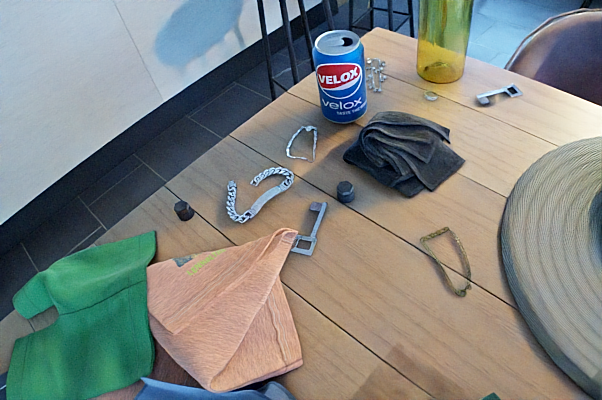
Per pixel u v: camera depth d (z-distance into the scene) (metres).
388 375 0.351
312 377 0.359
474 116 0.536
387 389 0.343
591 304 0.353
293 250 0.444
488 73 0.590
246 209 0.493
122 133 1.665
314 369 0.364
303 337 0.385
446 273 0.403
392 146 0.482
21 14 1.123
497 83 0.573
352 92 0.511
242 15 1.771
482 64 0.606
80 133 1.488
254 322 0.383
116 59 1.447
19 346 0.412
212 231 0.479
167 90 1.691
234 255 0.427
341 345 0.374
